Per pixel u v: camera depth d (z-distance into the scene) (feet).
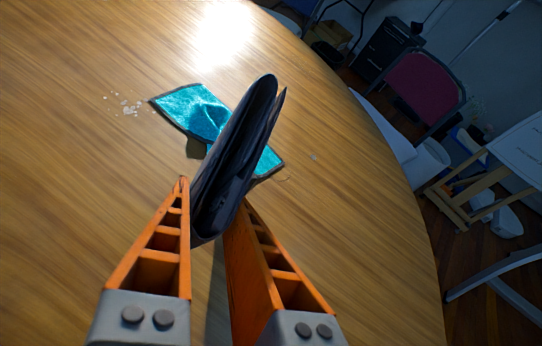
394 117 9.010
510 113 8.725
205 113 1.696
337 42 9.247
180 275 0.239
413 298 1.663
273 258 0.333
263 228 0.372
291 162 1.898
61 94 1.444
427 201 6.956
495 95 8.760
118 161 1.372
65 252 1.056
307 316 0.250
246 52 2.469
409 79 4.817
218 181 0.546
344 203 1.886
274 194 1.672
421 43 8.447
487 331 5.217
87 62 1.644
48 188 1.159
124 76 1.706
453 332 4.849
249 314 0.284
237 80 2.174
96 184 1.261
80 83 1.536
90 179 1.262
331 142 2.231
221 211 0.404
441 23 8.842
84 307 0.984
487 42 8.391
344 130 2.415
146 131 1.544
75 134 1.353
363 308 1.479
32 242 1.029
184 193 0.381
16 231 1.029
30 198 1.108
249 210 0.408
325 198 1.836
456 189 7.753
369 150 2.400
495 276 4.766
